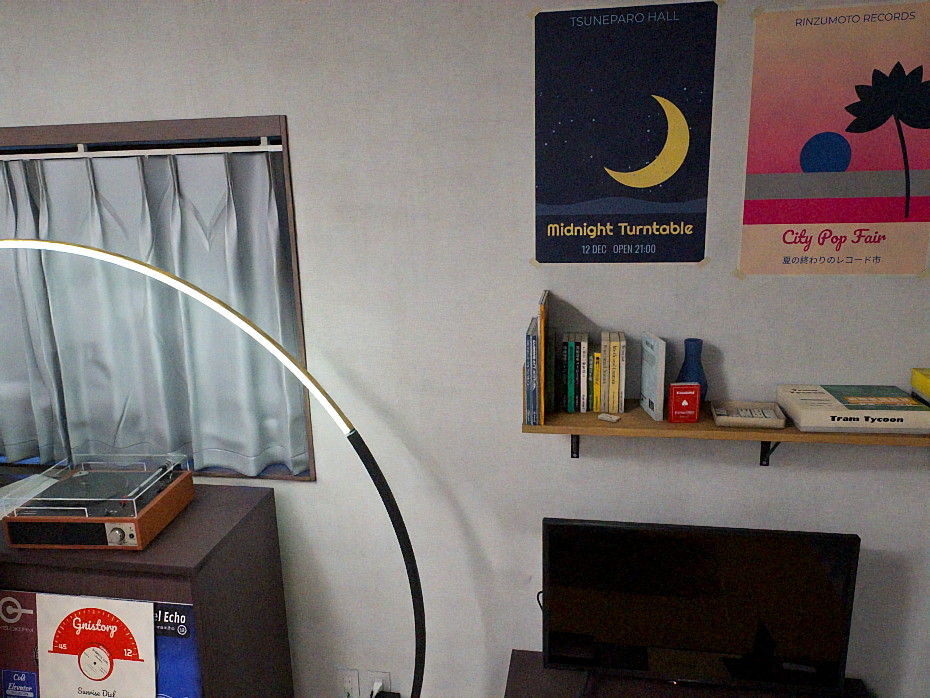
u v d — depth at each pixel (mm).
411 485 1994
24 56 1879
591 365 1711
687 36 1603
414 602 1759
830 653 1706
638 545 1722
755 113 1618
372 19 1709
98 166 1932
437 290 1845
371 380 1937
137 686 1701
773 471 1812
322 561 2104
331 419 1986
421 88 1729
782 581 1682
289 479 2041
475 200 1773
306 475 2039
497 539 1990
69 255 2029
